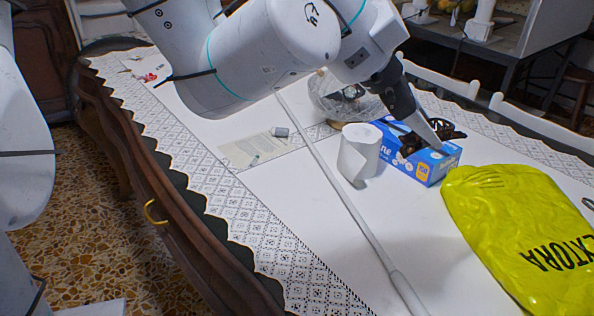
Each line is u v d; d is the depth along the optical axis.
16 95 0.315
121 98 1.262
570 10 1.936
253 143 1.072
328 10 0.412
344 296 0.679
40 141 0.347
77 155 2.339
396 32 0.461
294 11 0.370
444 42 2.092
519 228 0.764
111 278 1.625
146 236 1.826
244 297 0.699
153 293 1.574
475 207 0.806
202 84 0.454
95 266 1.672
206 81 0.447
